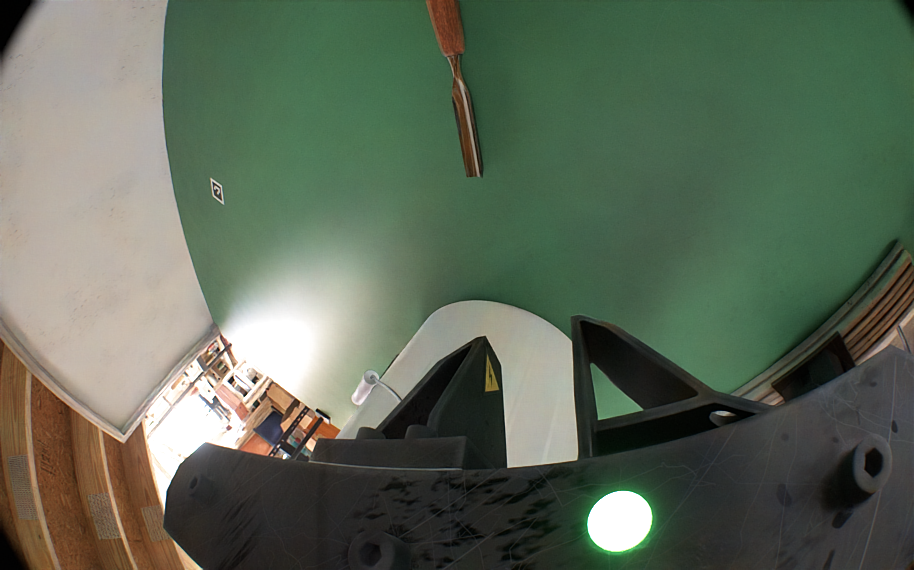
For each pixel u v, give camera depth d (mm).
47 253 254
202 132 426
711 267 267
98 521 448
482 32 223
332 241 455
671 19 157
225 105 369
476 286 402
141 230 545
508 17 207
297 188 418
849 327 182
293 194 428
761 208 211
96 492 529
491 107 265
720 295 278
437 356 341
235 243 588
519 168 293
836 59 87
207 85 354
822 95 119
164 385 812
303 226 462
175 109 417
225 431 6235
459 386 71
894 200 105
